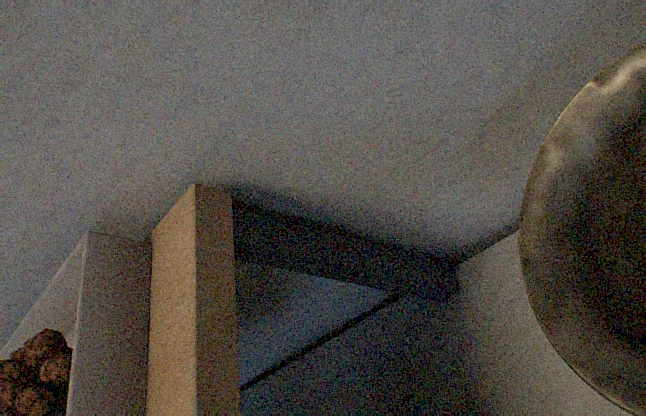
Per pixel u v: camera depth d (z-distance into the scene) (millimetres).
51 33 188
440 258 350
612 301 168
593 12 205
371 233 316
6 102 210
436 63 217
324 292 372
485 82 229
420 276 318
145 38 193
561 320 161
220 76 211
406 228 316
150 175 254
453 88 229
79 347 229
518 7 200
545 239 172
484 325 314
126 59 200
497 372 301
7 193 253
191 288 224
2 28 184
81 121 222
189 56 202
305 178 268
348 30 200
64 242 290
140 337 244
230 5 186
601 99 167
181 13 187
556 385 274
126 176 253
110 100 215
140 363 239
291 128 238
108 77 206
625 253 182
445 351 331
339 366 401
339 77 218
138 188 260
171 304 236
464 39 209
